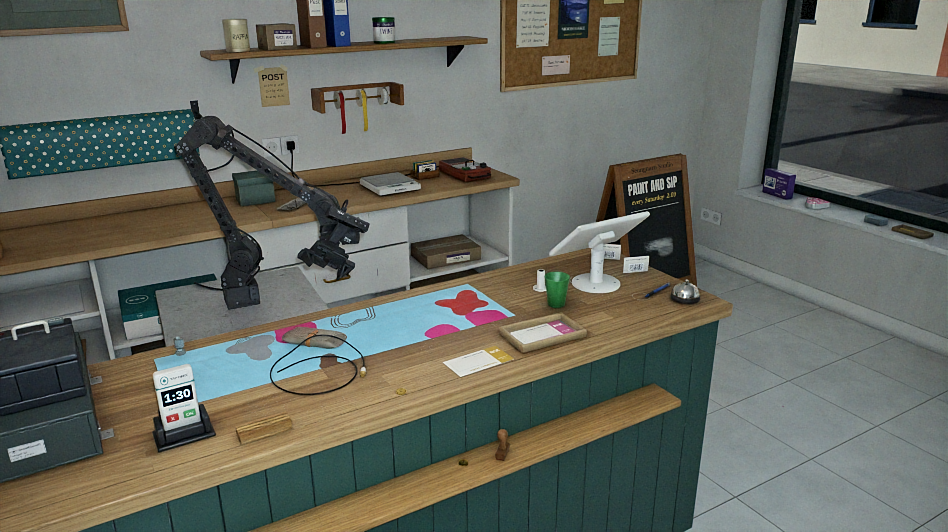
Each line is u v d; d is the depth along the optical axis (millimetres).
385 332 1967
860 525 2554
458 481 1688
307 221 3047
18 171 2724
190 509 1459
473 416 1773
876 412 3211
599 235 2161
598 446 2055
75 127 2785
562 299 2094
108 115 2970
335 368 1791
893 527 2543
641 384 2065
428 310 2094
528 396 1848
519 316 2054
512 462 1752
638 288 2229
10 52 2735
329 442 1544
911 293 3763
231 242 2161
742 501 2678
